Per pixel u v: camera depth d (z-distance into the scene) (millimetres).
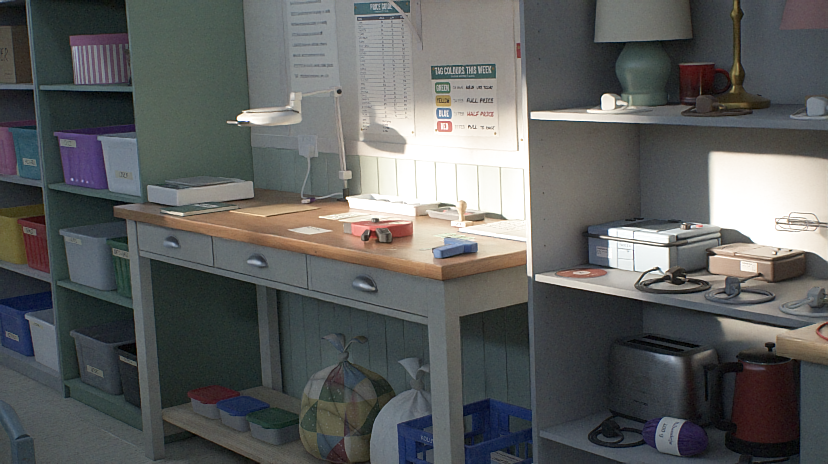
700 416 3111
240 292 4880
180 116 4654
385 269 3253
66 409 5256
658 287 2907
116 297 4946
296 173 4629
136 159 4675
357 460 3924
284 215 4050
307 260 3602
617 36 2993
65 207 5341
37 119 5262
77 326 5425
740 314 2653
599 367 3304
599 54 3193
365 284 3357
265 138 4759
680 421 2941
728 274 2972
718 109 2730
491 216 3819
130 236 4466
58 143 5296
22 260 5784
